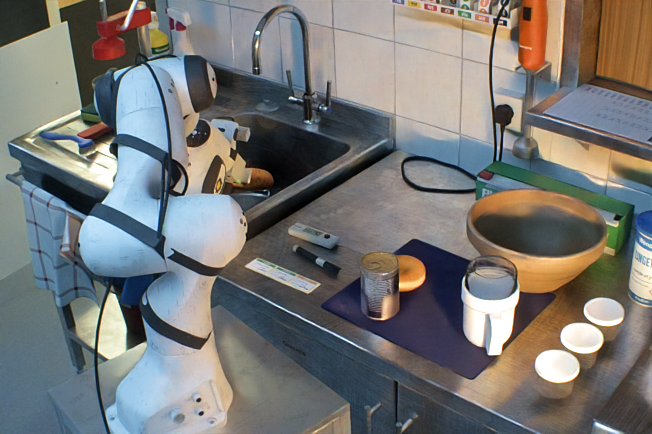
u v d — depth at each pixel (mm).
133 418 1338
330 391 1451
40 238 2299
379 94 2240
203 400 1373
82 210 2215
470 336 1528
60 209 2171
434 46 2052
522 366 1491
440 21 2007
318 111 2312
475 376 1473
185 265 1246
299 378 1483
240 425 1387
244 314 1786
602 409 1294
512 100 1923
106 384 1485
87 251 1219
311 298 1700
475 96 2035
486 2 1814
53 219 2186
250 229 1924
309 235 1871
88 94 3913
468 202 1997
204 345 1346
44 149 2305
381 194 2048
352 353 1585
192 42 2667
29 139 2364
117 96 1358
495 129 1929
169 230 1224
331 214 1978
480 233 1729
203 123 1795
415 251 1825
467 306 1496
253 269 1796
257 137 2462
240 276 1777
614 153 1842
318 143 2306
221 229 1240
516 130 1951
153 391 1337
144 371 1359
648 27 1763
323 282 1745
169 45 2581
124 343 2630
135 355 1553
